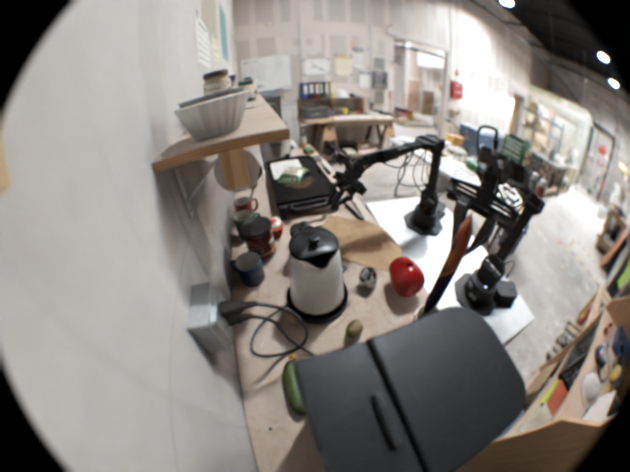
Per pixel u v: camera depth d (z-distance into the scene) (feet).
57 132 0.233
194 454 0.526
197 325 1.056
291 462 1.044
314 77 10.584
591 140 8.951
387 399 0.579
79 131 0.338
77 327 0.292
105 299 0.455
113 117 0.528
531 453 0.749
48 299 0.209
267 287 2.334
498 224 1.036
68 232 0.325
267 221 2.518
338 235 2.922
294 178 3.579
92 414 0.200
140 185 0.799
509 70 11.618
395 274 2.037
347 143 12.795
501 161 0.791
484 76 12.014
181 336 0.931
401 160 12.819
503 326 1.966
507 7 6.271
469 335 0.705
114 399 0.317
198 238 1.601
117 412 0.298
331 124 10.381
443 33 9.463
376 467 0.401
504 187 5.211
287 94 10.856
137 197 0.767
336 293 1.901
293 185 3.530
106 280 0.483
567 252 6.023
